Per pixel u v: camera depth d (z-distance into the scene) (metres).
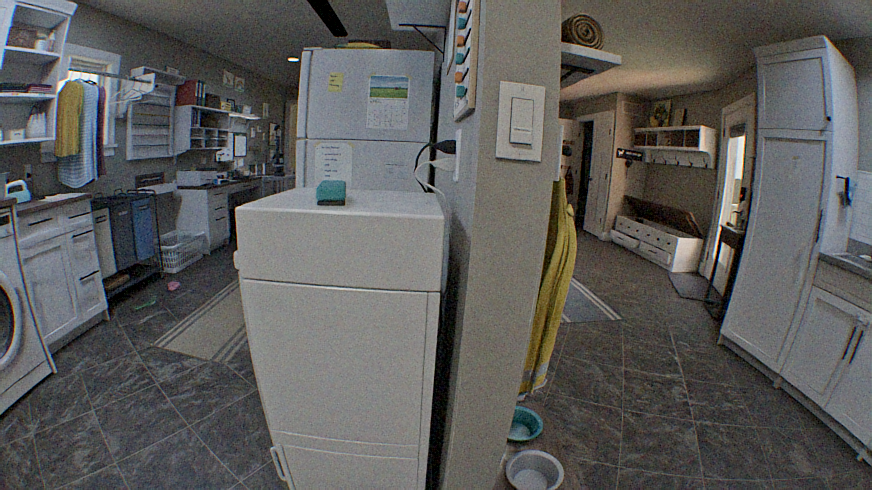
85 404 0.905
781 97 1.319
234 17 2.459
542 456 0.905
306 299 0.533
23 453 0.414
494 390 0.576
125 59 2.007
